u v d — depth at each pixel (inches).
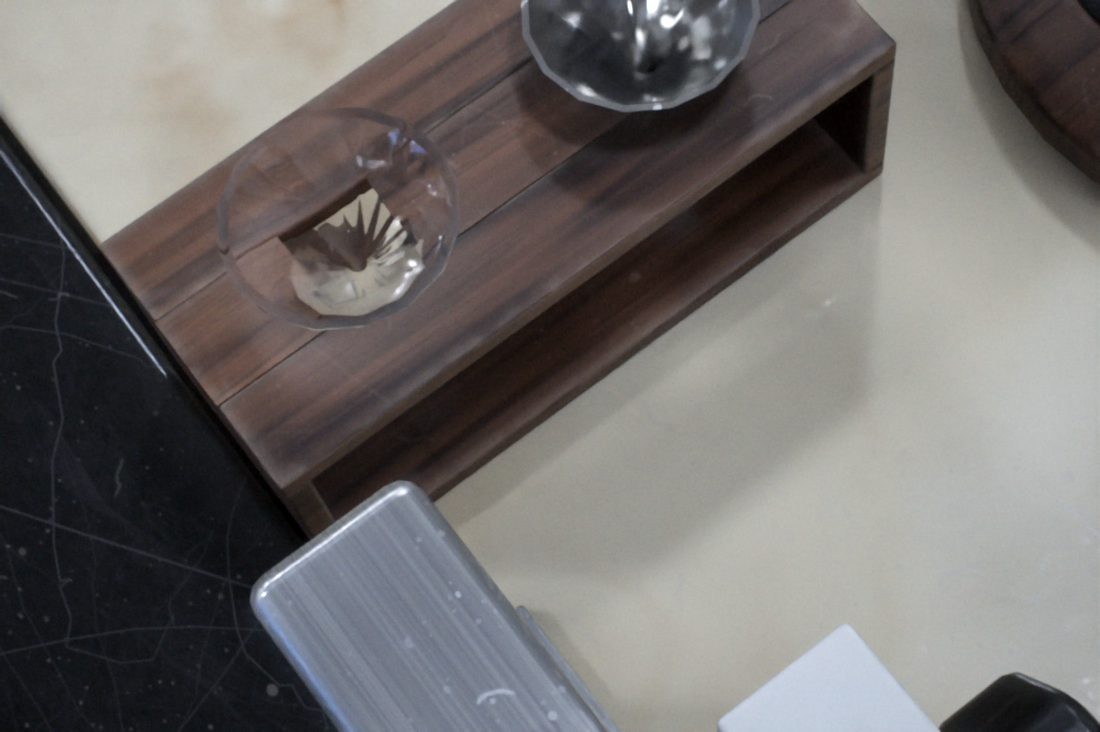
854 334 19.28
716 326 19.41
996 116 19.98
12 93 20.86
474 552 18.79
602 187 17.40
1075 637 18.12
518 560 18.74
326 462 16.81
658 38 18.14
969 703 13.83
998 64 19.69
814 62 17.68
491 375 19.14
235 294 17.30
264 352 17.09
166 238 17.52
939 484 18.71
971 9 20.05
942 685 18.06
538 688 12.33
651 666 18.30
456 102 17.79
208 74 20.78
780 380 19.17
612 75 17.78
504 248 17.26
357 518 12.80
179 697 18.51
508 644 12.44
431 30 18.06
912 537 18.55
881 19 20.45
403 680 12.40
